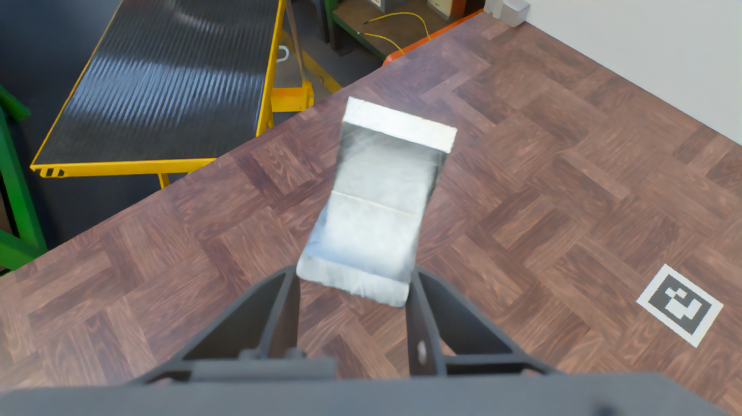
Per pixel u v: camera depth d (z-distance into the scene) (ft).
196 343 0.309
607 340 1.421
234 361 0.201
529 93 2.111
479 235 1.659
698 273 1.550
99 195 4.836
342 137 0.396
